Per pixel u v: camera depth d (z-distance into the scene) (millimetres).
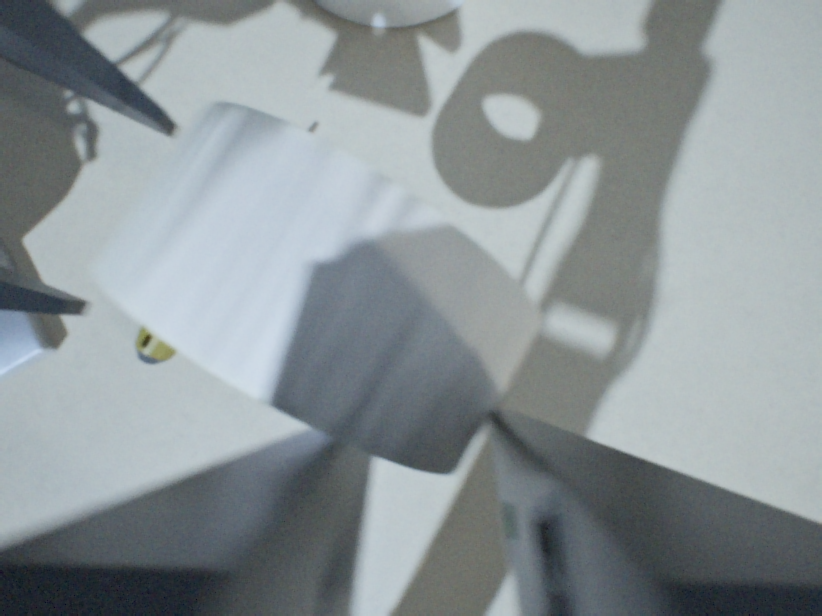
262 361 74
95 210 355
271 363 74
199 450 328
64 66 111
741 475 320
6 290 113
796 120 356
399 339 80
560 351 334
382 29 373
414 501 321
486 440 326
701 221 346
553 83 364
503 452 100
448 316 84
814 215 345
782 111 357
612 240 345
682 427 325
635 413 327
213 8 378
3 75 373
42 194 358
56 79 126
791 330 333
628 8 372
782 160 352
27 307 116
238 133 83
